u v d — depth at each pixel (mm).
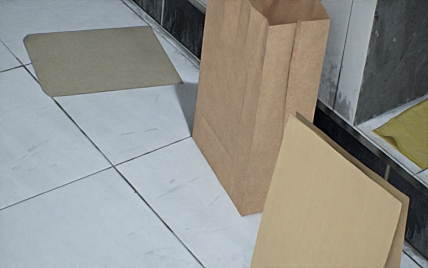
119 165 1546
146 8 1990
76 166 1525
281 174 1098
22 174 1485
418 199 1465
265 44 1367
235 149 1486
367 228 1014
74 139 1584
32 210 1418
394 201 982
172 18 1918
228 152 1510
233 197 1508
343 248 1040
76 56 1799
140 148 1594
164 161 1575
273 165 1474
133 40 1886
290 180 1089
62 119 1626
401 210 998
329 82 1577
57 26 1888
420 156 1508
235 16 1454
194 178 1551
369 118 1579
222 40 1493
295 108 1446
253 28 1398
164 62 1837
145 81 1768
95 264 1345
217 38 1507
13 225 1384
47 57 1782
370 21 1475
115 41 1870
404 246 1496
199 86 1590
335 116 1581
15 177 1476
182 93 1760
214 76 1532
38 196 1447
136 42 1881
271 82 1396
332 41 1553
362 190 1015
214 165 1566
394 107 1622
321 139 1050
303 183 1075
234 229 1460
